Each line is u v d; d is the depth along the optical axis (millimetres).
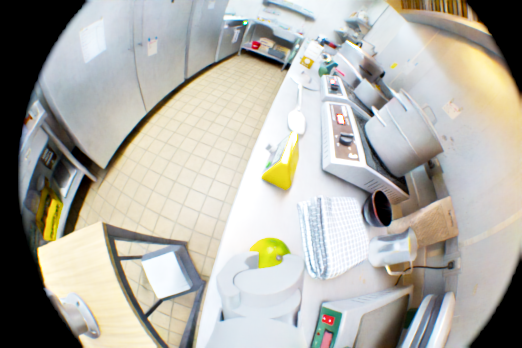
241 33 1879
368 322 165
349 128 435
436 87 396
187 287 580
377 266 320
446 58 252
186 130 1277
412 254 262
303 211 304
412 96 593
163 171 1032
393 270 362
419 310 105
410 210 487
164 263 588
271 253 209
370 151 398
